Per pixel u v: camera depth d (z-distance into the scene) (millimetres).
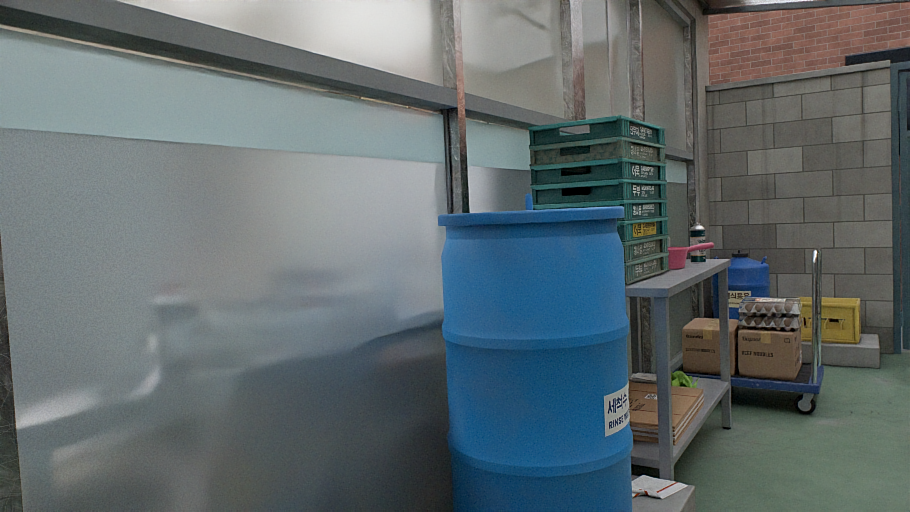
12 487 1021
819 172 5014
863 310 4921
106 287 1460
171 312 1439
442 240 2227
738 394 4006
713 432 3358
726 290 3348
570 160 2487
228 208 8052
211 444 2105
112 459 3371
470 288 1677
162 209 2263
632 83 4001
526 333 1610
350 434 2127
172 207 8595
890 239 4800
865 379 4207
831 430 3308
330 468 1852
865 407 3646
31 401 1302
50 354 1946
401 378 2671
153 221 2234
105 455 3436
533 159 2563
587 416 1638
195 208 8891
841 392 3949
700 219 5199
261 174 8307
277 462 1918
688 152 5014
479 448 1693
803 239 5102
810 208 5062
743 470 2863
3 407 1011
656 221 2729
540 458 1624
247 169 8440
